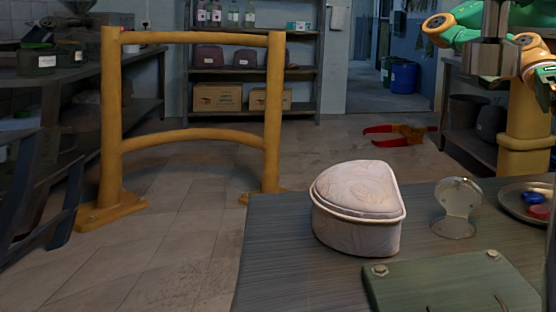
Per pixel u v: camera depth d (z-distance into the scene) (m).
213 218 1.763
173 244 1.554
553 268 0.211
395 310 0.325
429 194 0.576
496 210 0.533
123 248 1.542
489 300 0.342
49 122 1.623
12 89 2.427
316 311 0.334
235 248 1.542
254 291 0.354
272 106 1.894
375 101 4.469
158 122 3.249
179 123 3.259
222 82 3.440
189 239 1.589
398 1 6.070
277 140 1.927
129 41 1.762
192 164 2.391
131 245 1.556
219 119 3.449
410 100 4.611
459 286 0.357
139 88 3.344
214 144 2.787
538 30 0.839
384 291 0.346
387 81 5.313
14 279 1.491
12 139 1.215
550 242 0.214
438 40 0.783
